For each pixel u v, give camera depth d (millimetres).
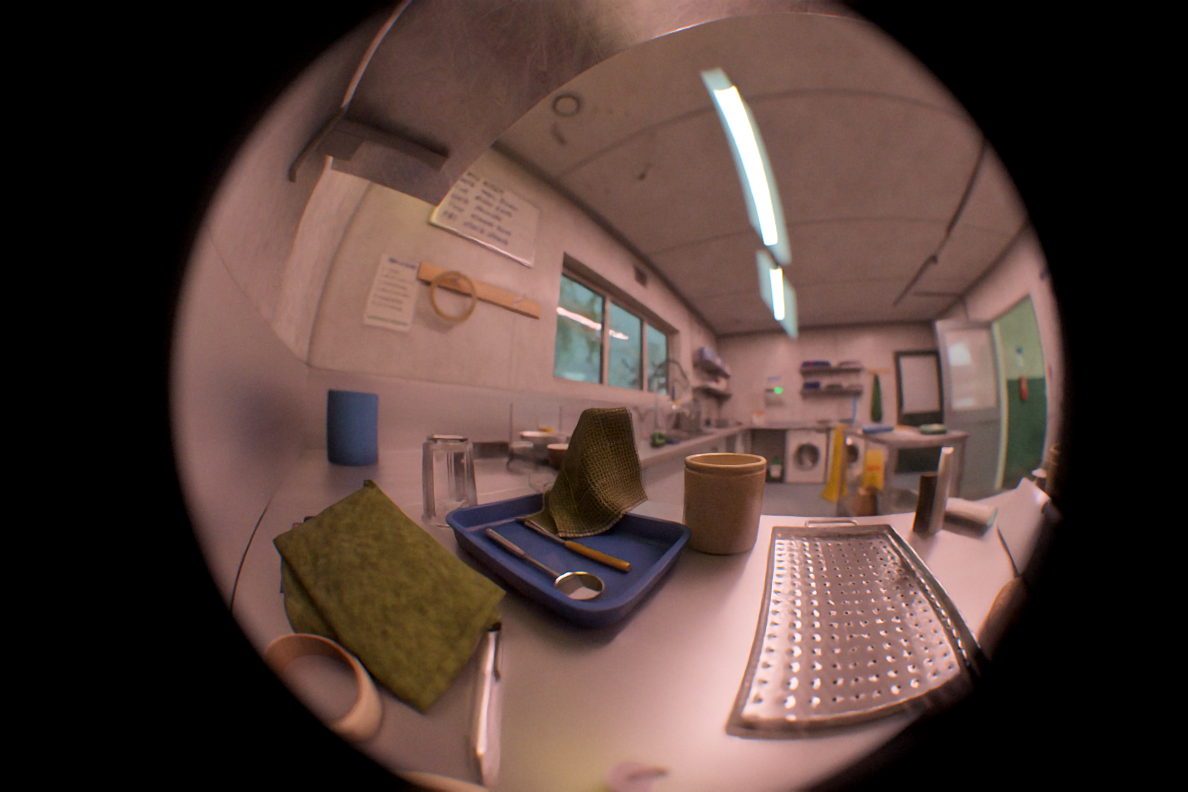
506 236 1190
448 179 295
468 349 1059
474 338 1083
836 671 59
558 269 1529
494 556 201
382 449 715
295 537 77
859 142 648
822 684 54
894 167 650
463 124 199
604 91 770
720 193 1484
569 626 155
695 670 104
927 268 1327
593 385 1983
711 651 120
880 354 3105
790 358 4082
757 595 179
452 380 993
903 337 2819
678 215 1788
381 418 723
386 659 55
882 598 102
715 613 165
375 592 89
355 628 58
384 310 736
